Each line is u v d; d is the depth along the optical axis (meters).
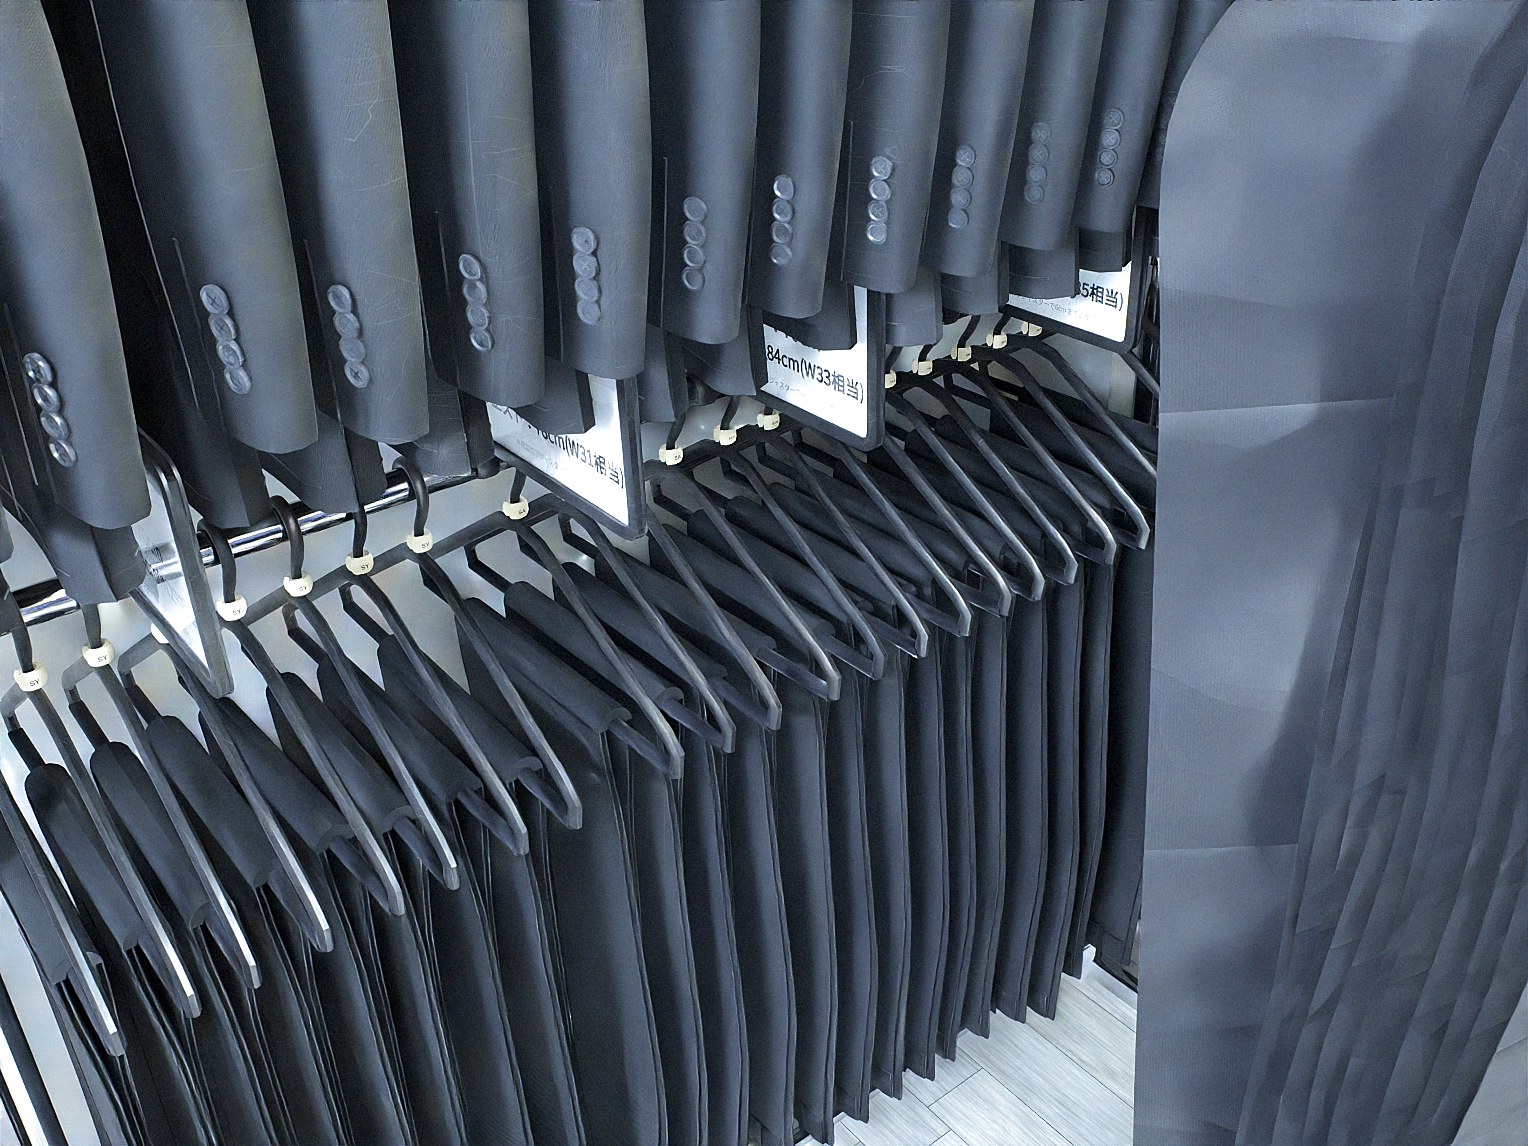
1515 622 0.757
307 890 0.933
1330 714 0.880
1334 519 0.937
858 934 1.445
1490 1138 0.946
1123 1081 1.991
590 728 1.157
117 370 0.641
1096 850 1.649
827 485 1.481
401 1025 1.224
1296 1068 1.030
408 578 1.495
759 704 1.245
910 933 1.476
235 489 0.769
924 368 1.378
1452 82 0.821
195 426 0.754
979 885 1.576
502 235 0.735
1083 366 2.058
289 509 1.020
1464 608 0.786
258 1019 1.036
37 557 1.255
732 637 1.141
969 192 0.938
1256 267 0.868
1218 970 1.115
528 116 0.713
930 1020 1.595
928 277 1.002
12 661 1.275
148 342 0.757
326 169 0.675
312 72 0.653
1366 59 0.816
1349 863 0.936
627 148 0.744
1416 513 0.799
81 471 0.661
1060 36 0.932
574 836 1.275
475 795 1.067
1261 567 0.954
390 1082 1.134
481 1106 1.310
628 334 0.804
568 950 1.389
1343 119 0.830
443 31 0.691
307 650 1.260
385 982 1.220
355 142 0.662
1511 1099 0.927
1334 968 0.973
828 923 1.393
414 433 0.759
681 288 0.852
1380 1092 1.010
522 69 0.698
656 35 0.784
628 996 1.300
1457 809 0.854
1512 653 0.768
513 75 0.695
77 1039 0.953
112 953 1.047
